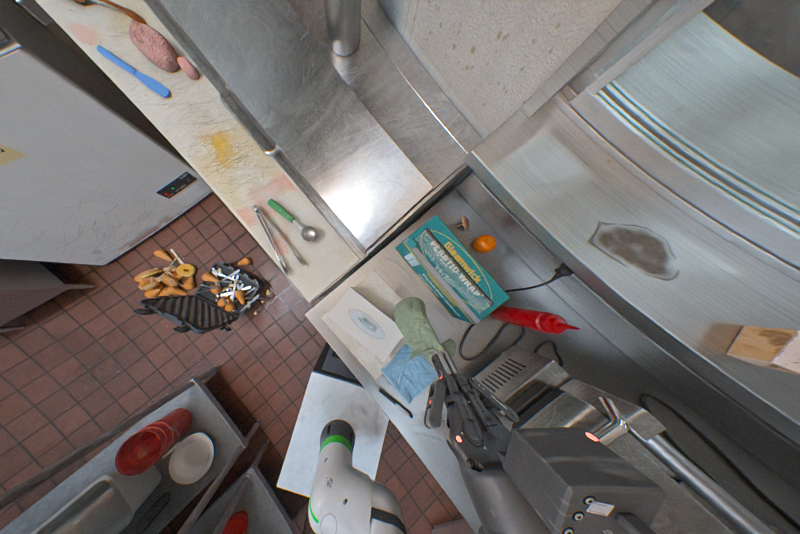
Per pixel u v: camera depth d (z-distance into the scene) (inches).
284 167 25.94
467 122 20.06
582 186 16.32
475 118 19.81
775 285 15.98
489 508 7.56
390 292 25.36
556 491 5.63
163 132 25.57
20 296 51.04
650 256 16.05
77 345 60.51
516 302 25.32
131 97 25.73
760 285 15.98
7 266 51.45
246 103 23.45
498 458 8.61
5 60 31.66
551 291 25.38
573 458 6.01
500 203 22.33
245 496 49.19
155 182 49.90
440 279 20.49
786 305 15.93
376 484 24.87
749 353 15.28
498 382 21.17
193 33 23.60
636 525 5.67
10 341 60.62
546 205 16.27
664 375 23.72
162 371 60.11
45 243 48.65
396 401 24.51
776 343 14.94
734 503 15.97
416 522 58.30
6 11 36.59
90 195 45.46
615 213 16.22
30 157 38.10
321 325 25.19
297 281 24.74
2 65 31.81
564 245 16.15
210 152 25.48
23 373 60.25
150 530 50.18
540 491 5.98
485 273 20.76
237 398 59.70
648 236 16.12
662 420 24.78
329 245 24.95
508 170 16.40
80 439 59.45
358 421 31.51
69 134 37.96
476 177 22.46
